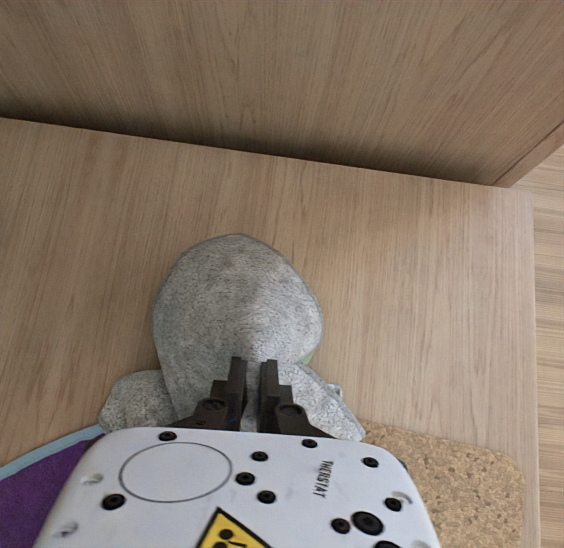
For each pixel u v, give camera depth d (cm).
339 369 35.3
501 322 37.2
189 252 30.8
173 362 28.7
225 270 28.7
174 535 10.8
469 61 29.7
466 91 32.3
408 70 31.0
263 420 19.9
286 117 37.5
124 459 13.7
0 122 38.2
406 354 36.0
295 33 29.1
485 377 36.0
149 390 31.0
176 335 28.2
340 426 30.3
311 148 41.5
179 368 28.3
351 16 27.4
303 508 12.1
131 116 39.8
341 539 11.3
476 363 36.2
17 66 35.2
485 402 35.5
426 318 36.8
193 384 28.0
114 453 14.0
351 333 36.1
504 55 28.9
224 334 25.1
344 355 35.6
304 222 38.0
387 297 37.0
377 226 38.4
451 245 38.5
